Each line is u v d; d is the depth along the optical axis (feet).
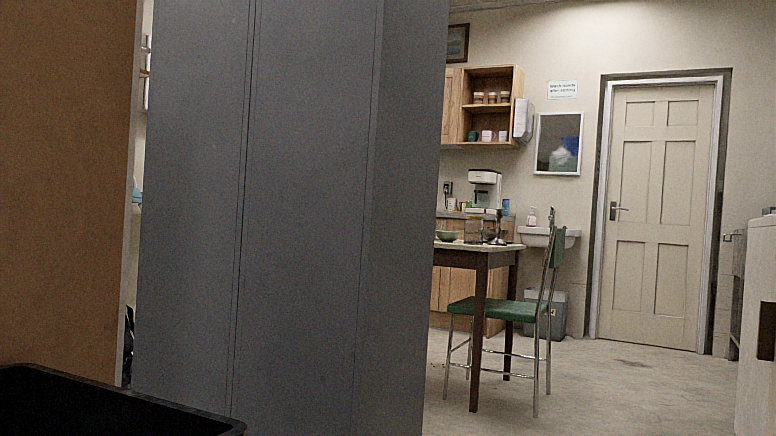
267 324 4.648
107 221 3.554
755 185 12.675
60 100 3.229
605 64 14.129
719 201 17.703
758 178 12.652
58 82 3.212
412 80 4.768
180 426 2.525
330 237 4.393
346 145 4.344
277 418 4.586
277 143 4.637
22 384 3.038
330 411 4.364
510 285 9.825
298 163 4.540
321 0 4.470
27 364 3.070
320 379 4.410
